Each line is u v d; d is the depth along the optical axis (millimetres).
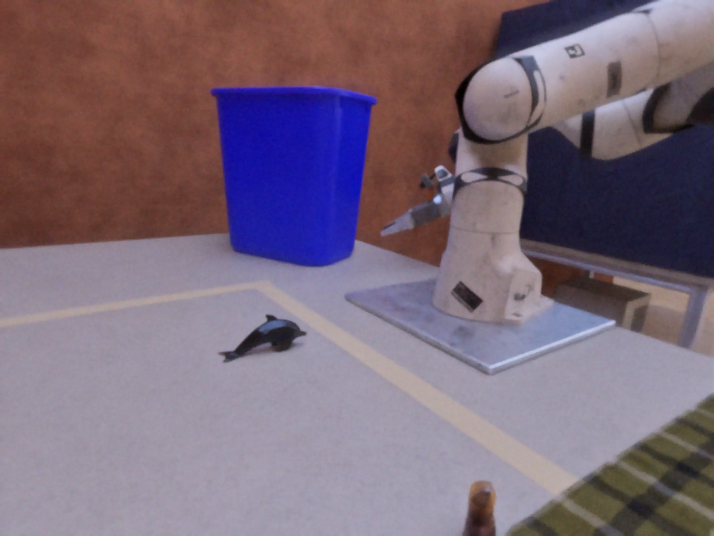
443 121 2094
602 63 606
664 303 3639
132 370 539
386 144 1933
